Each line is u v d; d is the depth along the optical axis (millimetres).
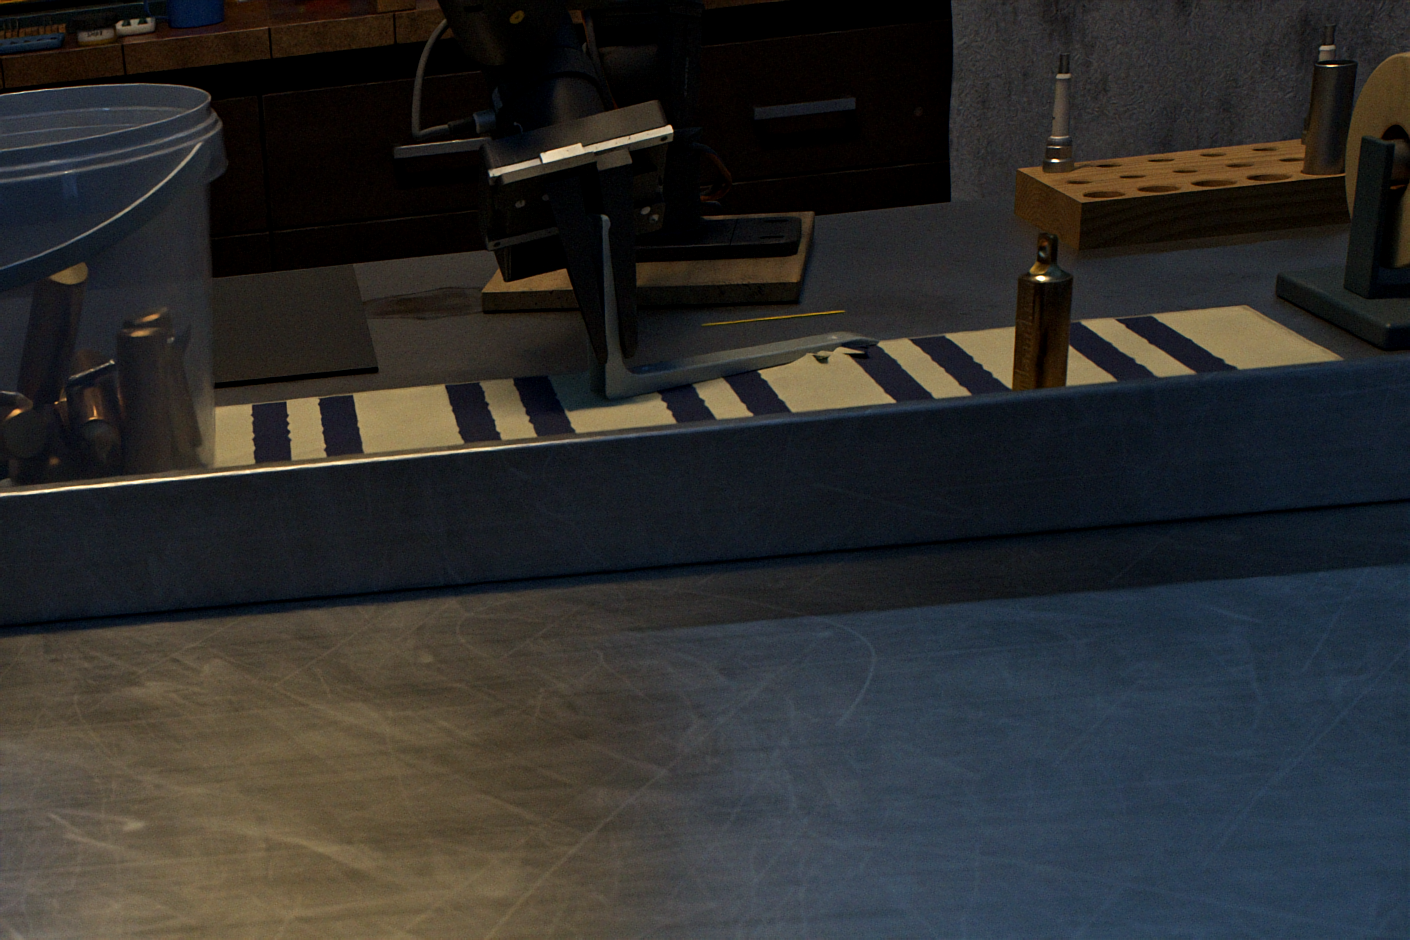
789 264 1374
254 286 1544
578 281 1164
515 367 1285
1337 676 762
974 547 912
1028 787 713
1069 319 1058
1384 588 826
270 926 686
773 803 723
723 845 700
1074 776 716
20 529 938
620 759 766
